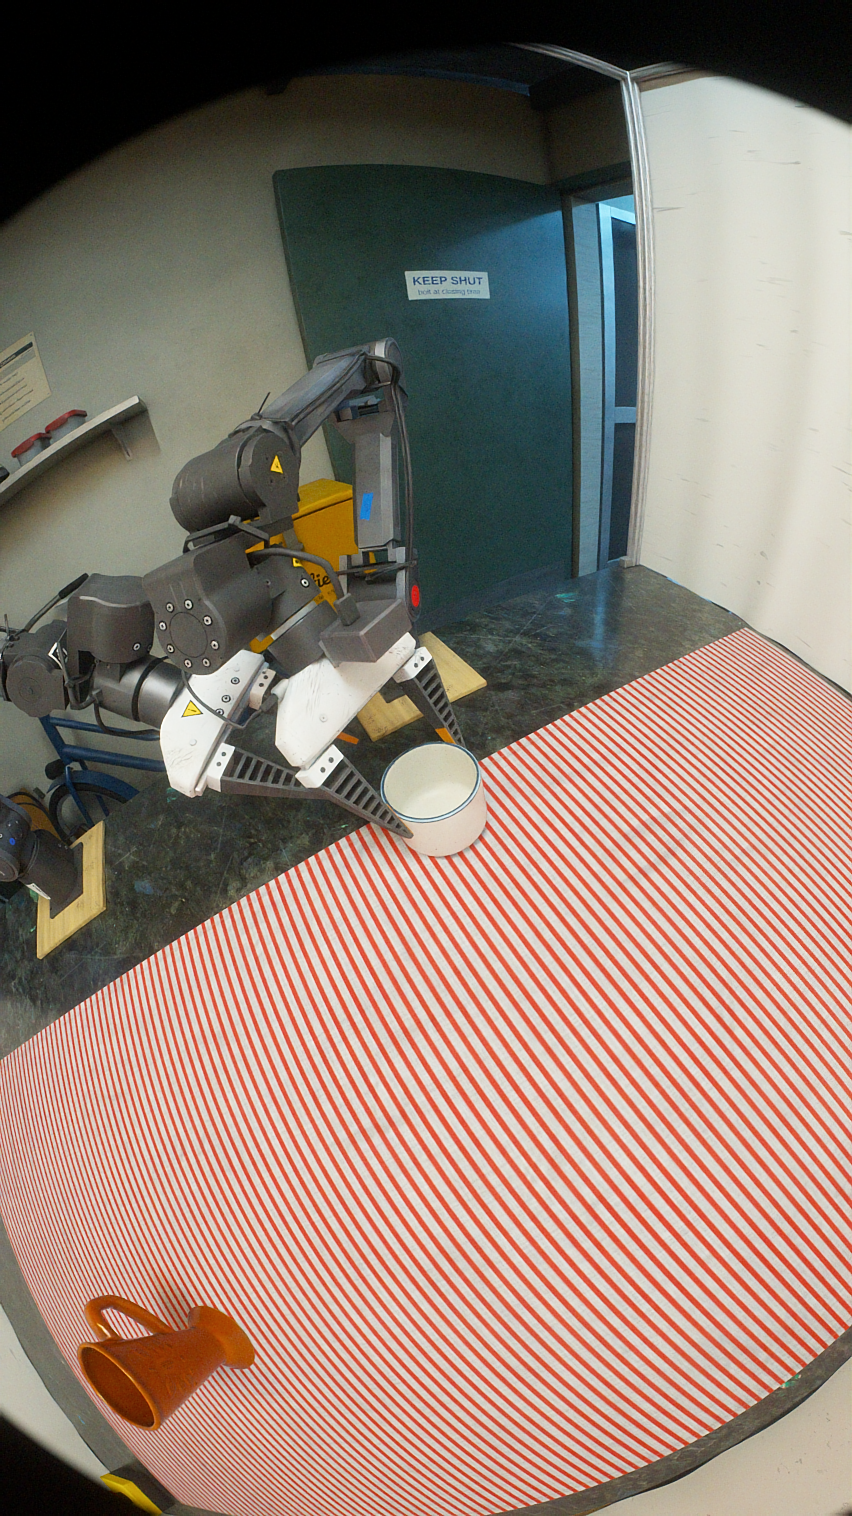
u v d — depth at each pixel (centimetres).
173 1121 27.6
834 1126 24.2
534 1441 9.6
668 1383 12.7
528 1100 29.5
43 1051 29.7
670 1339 15.8
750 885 37.7
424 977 35.7
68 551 73.7
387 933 38.1
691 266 23.0
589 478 154.9
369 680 31.7
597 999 33.6
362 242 42.4
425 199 33.9
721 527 55.2
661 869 39.6
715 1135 26.1
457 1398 13.4
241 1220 22.9
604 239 60.1
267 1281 19.6
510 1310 19.2
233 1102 29.3
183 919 39.8
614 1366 14.8
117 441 61.3
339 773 31.9
